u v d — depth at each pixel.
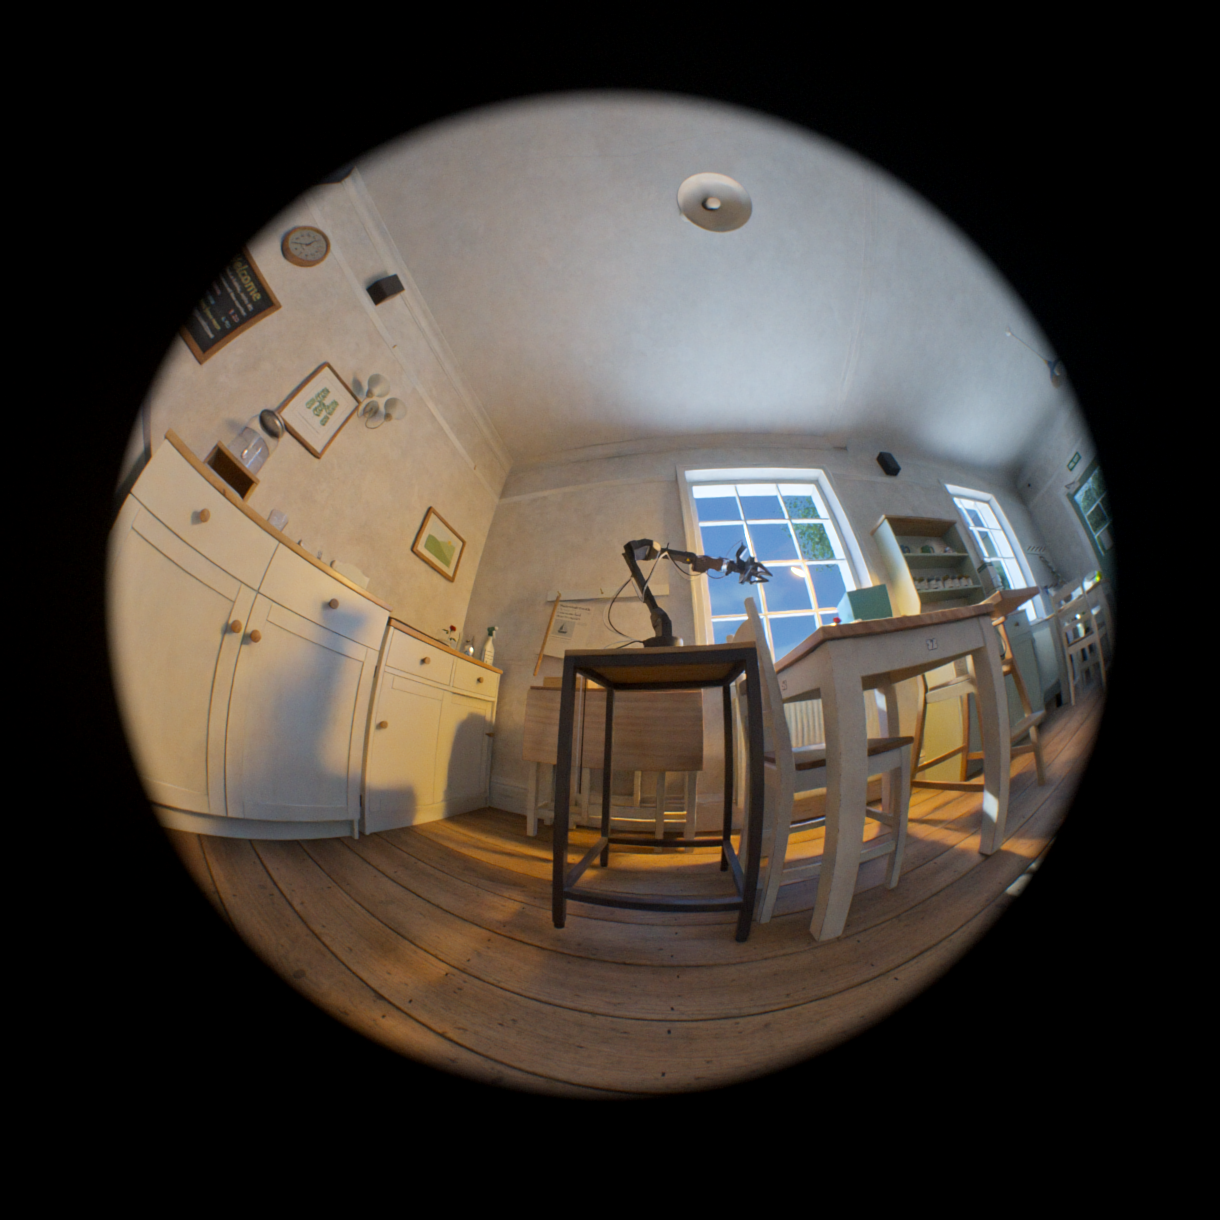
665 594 1.744
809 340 1.277
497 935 0.337
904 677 0.777
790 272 0.870
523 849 0.877
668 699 1.180
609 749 0.997
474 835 0.917
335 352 0.715
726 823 0.779
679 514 2.003
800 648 0.629
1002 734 0.238
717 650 0.647
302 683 0.528
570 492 2.322
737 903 0.370
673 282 1.124
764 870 0.638
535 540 2.166
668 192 0.547
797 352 1.393
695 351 1.567
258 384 0.389
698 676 0.960
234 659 0.314
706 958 0.278
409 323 1.119
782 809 0.499
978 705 0.415
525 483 2.510
